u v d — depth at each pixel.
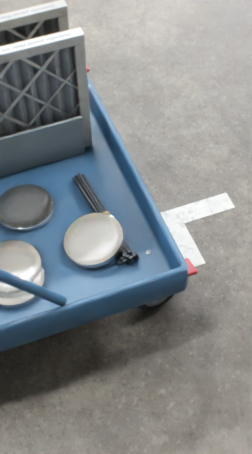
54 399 1.108
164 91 1.569
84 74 1.153
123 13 1.760
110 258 1.102
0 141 1.177
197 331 1.182
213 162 1.429
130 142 1.468
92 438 1.066
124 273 1.106
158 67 1.622
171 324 1.192
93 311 1.039
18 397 1.111
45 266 1.116
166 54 1.652
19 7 1.785
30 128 1.201
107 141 1.287
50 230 1.162
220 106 1.535
